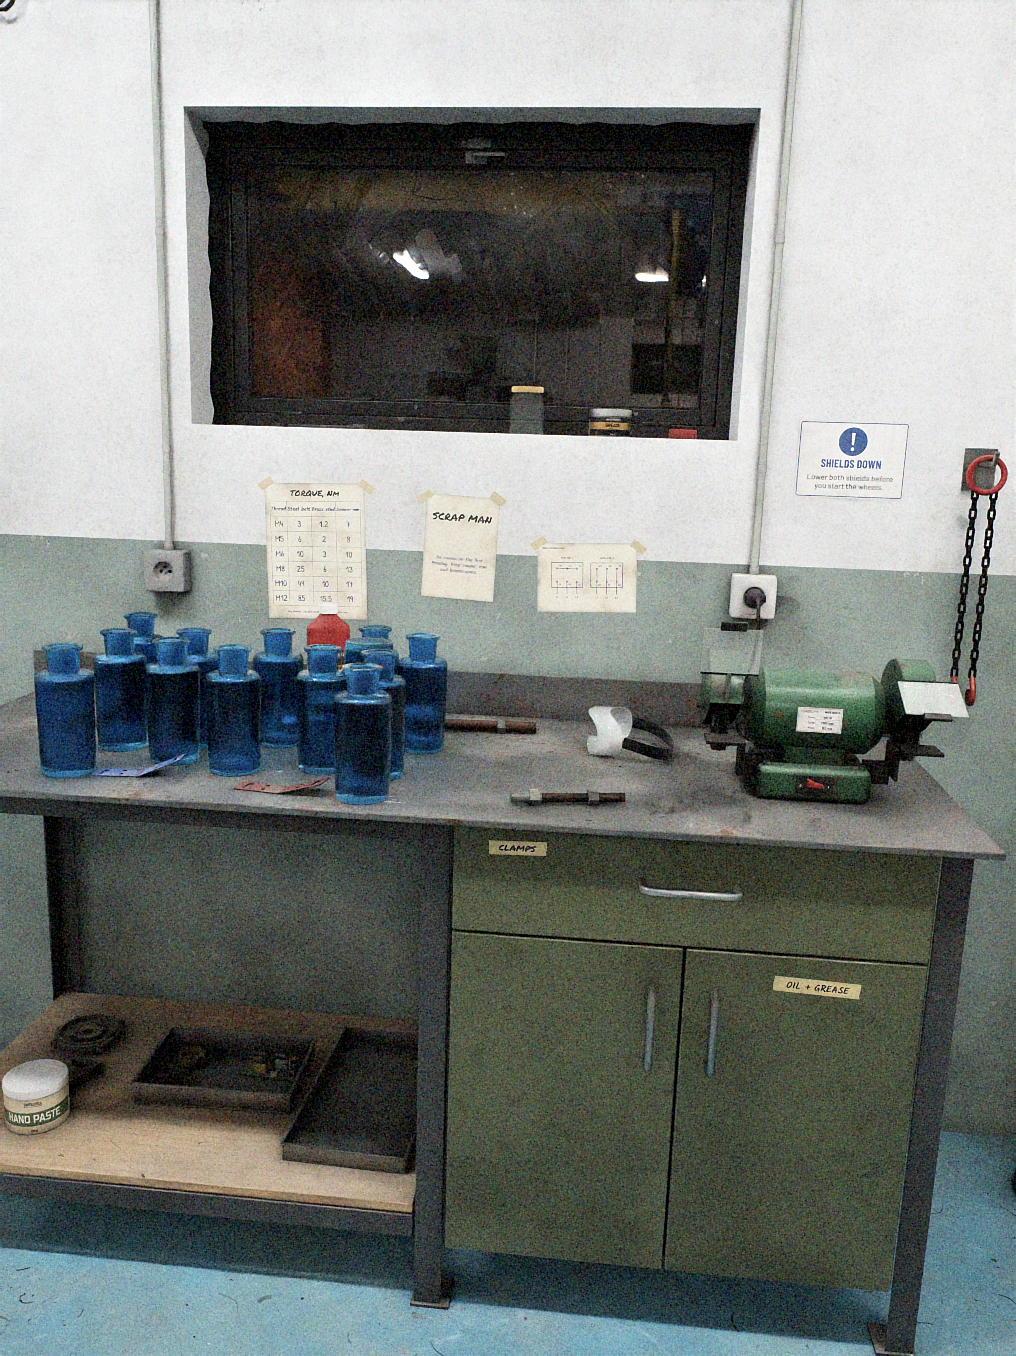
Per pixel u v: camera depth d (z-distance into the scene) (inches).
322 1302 72.93
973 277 80.26
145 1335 69.80
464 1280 75.25
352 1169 74.96
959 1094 92.91
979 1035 91.69
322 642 84.10
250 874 95.60
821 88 78.82
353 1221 72.23
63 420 89.32
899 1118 66.30
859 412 82.92
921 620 85.48
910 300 81.00
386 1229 72.10
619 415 86.15
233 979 97.79
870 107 78.74
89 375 88.37
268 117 85.78
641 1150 68.49
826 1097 66.52
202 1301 72.70
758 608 81.31
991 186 78.95
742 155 86.37
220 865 95.72
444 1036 68.90
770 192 80.53
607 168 88.00
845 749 69.71
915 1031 65.10
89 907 97.84
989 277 80.15
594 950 66.17
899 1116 66.28
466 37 80.56
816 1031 65.74
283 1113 80.83
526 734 83.67
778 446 84.00
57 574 91.98
